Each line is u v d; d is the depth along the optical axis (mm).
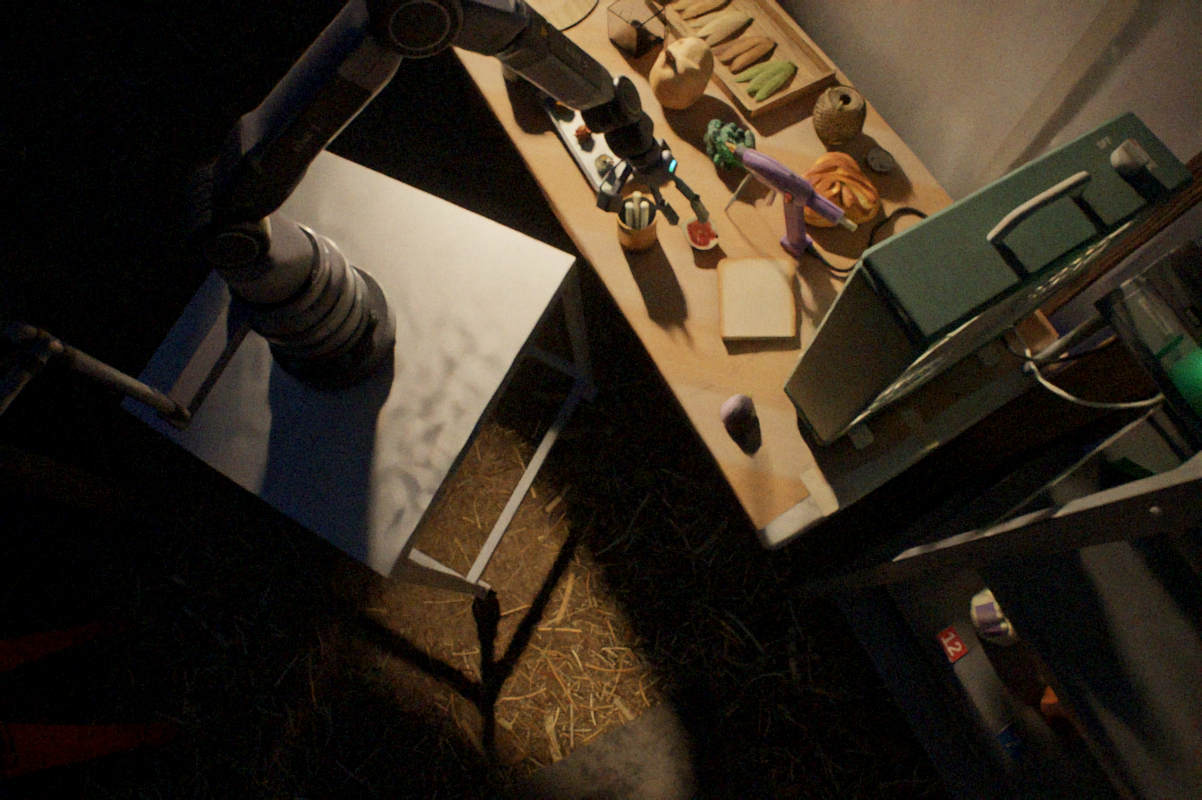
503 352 1071
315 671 1638
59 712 1622
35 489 1391
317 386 1044
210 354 879
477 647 1644
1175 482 441
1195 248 685
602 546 1707
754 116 1179
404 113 2144
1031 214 599
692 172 1157
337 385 1046
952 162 1158
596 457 1775
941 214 647
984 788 1228
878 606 1347
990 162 1062
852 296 693
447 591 1688
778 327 1051
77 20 2387
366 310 1008
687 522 1715
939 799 1485
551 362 1639
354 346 1036
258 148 657
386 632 1662
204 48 2296
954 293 619
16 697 1612
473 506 1750
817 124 1135
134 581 1722
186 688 1633
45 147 2199
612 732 1567
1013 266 625
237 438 1047
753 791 1511
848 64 1273
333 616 1678
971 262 628
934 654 1019
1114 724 689
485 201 2024
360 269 1076
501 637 1649
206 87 2235
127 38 2339
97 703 1627
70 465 1488
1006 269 625
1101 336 1024
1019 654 1010
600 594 1671
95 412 1718
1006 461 1328
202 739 1593
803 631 1622
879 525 1690
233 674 1641
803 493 986
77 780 1570
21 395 1686
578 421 1806
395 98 2166
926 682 1297
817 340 820
